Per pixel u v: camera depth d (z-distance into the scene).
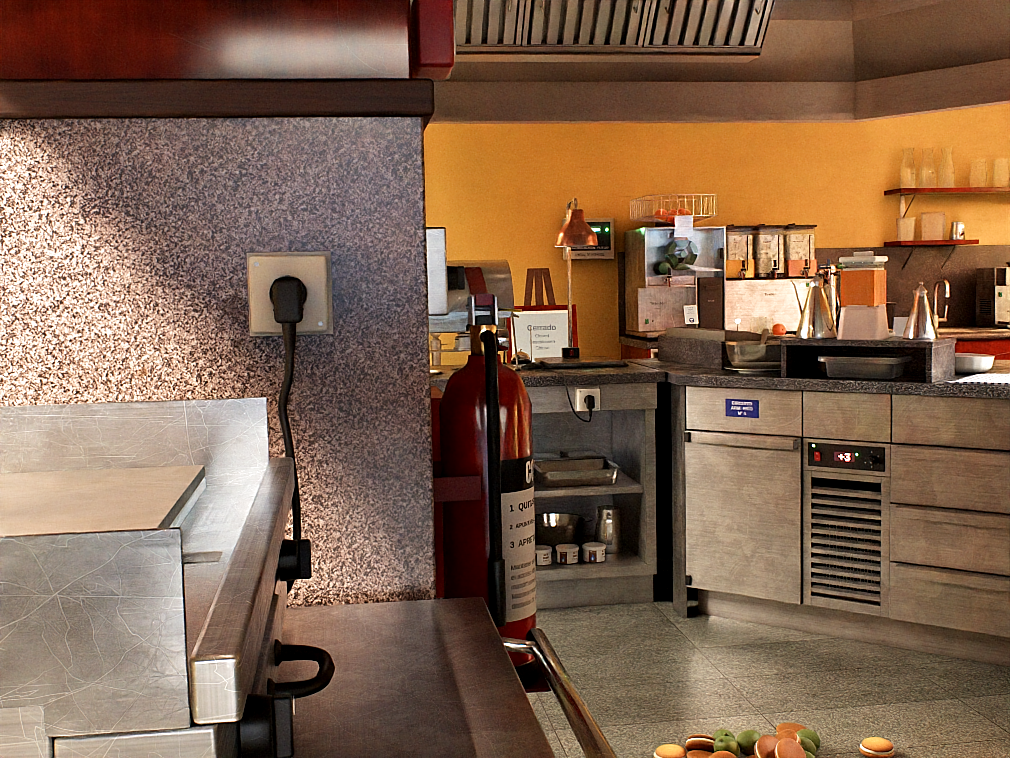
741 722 3.193
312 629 1.163
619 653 3.808
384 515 1.273
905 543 3.659
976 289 6.931
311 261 1.196
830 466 3.801
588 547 4.380
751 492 3.971
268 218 1.231
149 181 1.211
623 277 6.757
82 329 1.214
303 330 1.202
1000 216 7.061
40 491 0.999
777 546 3.928
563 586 4.350
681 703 3.347
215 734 0.535
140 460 1.121
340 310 1.249
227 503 1.042
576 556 4.384
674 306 6.471
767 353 3.995
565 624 4.142
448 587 1.418
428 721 0.912
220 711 0.534
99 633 0.524
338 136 1.234
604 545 4.402
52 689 0.523
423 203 1.252
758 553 3.974
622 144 6.705
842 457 3.773
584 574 4.311
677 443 4.175
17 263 1.199
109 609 0.523
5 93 1.173
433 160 6.564
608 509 4.610
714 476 4.053
